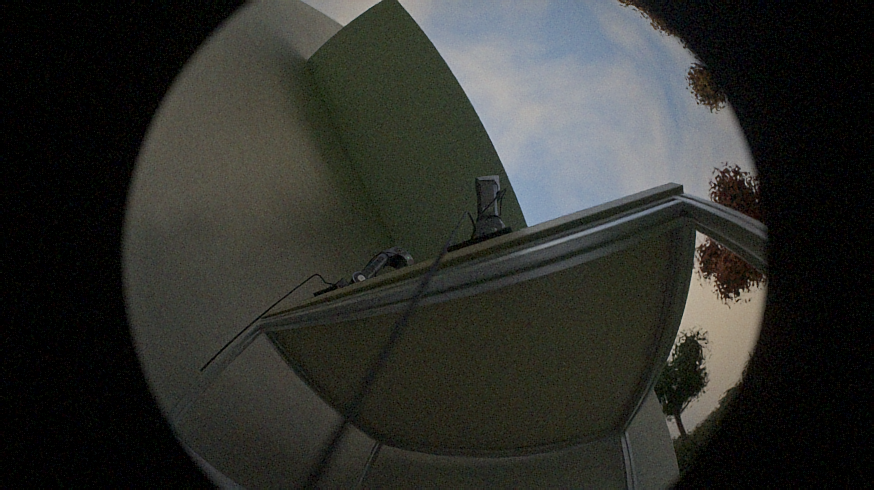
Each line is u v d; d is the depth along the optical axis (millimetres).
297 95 1487
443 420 576
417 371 466
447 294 303
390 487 637
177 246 461
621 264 260
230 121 782
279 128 1265
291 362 653
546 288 307
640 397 329
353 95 1844
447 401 506
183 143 432
